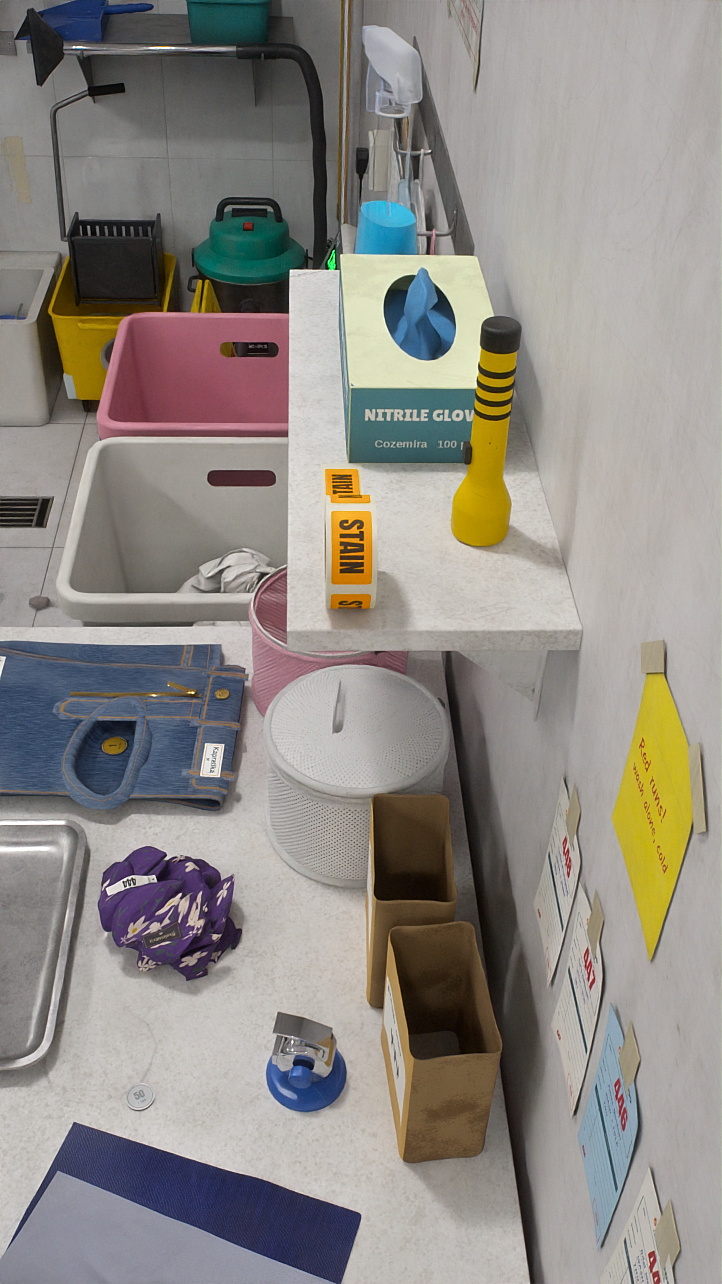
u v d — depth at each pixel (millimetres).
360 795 1113
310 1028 1003
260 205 3445
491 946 1180
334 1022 1084
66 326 3379
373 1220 952
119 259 3524
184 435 1876
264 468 1869
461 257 1086
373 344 953
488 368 786
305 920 1167
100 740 1328
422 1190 971
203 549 1945
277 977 1118
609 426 729
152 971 1119
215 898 1139
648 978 651
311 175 3615
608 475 731
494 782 1159
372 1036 1074
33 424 3550
